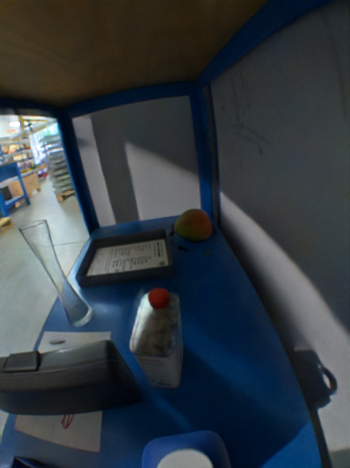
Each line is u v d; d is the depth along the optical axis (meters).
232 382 0.272
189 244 0.734
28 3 0.085
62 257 1.199
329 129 0.166
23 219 2.264
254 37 0.195
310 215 0.260
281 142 0.301
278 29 0.136
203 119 0.706
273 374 0.256
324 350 0.199
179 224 0.725
